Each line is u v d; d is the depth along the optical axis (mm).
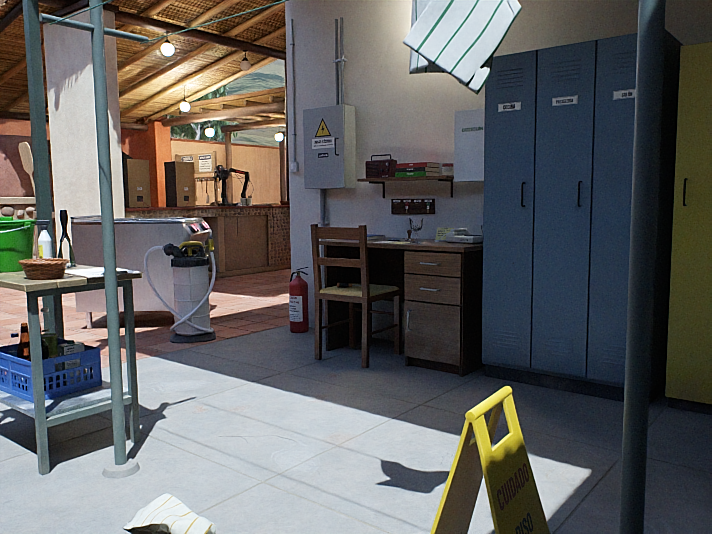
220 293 6941
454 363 3587
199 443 2644
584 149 3085
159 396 3290
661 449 2528
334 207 4757
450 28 1467
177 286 4555
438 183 4161
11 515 2052
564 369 3252
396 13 4247
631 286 1132
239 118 12757
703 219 2828
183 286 4533
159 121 12397
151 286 4520
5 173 8348
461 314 3545
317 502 2118
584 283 3145
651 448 2540
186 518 1888
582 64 3053
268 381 3541
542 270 3278
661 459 2432
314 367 3830
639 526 1168
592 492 2166
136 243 4952
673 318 2945
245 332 4863
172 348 4363
